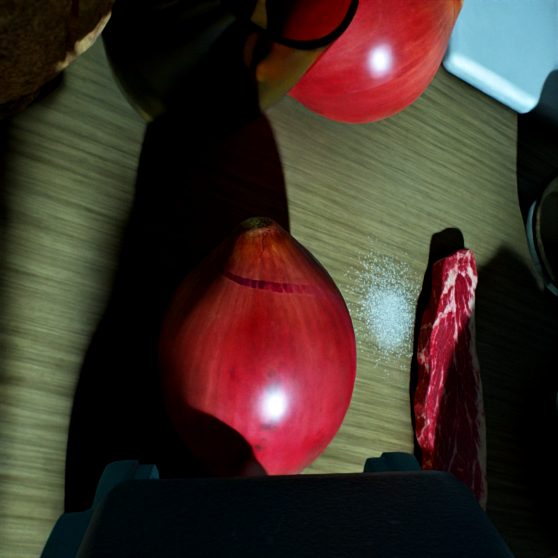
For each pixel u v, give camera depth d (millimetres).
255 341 217
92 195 271
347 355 233
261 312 218
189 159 300
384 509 53
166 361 232
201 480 58
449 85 410
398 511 53
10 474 232
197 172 300
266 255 226
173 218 289
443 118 400
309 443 230
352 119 320
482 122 419
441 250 373
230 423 221
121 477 136
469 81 414
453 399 338
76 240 264
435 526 51
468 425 340
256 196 315
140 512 53
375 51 292
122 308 267
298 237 322
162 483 58
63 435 244
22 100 231
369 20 289
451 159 395
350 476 59
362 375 324
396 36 291
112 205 275
